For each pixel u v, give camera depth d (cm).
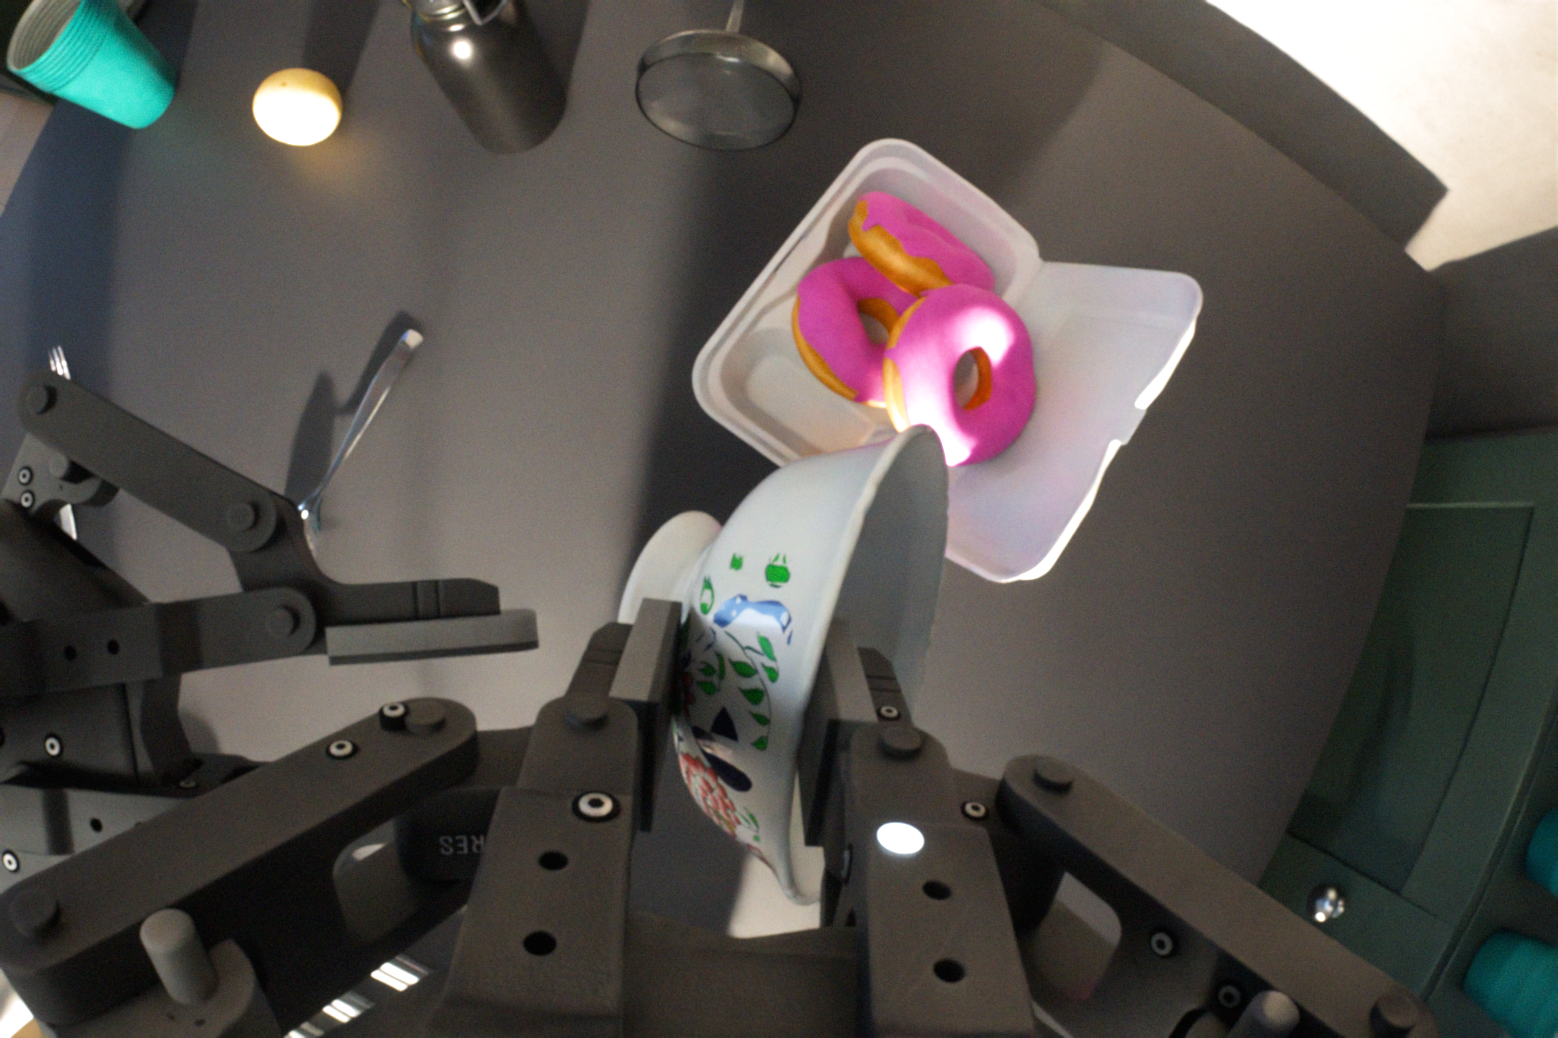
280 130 43.2
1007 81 50.4
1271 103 62.6
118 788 9.1
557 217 48.7
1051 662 50.6
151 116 45.7
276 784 6.2
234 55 47.0
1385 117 54.0
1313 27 49.9
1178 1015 5.9
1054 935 8.2
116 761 9.4
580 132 48.7
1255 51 57.2
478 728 48.6
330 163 47.7
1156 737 51.1
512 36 36.8
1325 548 51.9
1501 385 78.1
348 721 48.0
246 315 47.4
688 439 49.3
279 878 5.5
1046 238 50.5
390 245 48.1
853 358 41.4
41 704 8.8
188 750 11.4
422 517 48.3
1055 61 50.6
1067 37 50.7
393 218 48.1
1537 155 43.2
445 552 48.4
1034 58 50.5
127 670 9.2
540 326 48.7
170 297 47.0
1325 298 51.9
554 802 6.2
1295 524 51.7
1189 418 51.2
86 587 9.5
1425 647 53.0
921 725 50.1
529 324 48.7
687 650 12.3
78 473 9.6
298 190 47.6
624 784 7.4
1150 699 51.1
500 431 48.6
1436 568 54.8
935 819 7.4
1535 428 79.7
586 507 48.9
